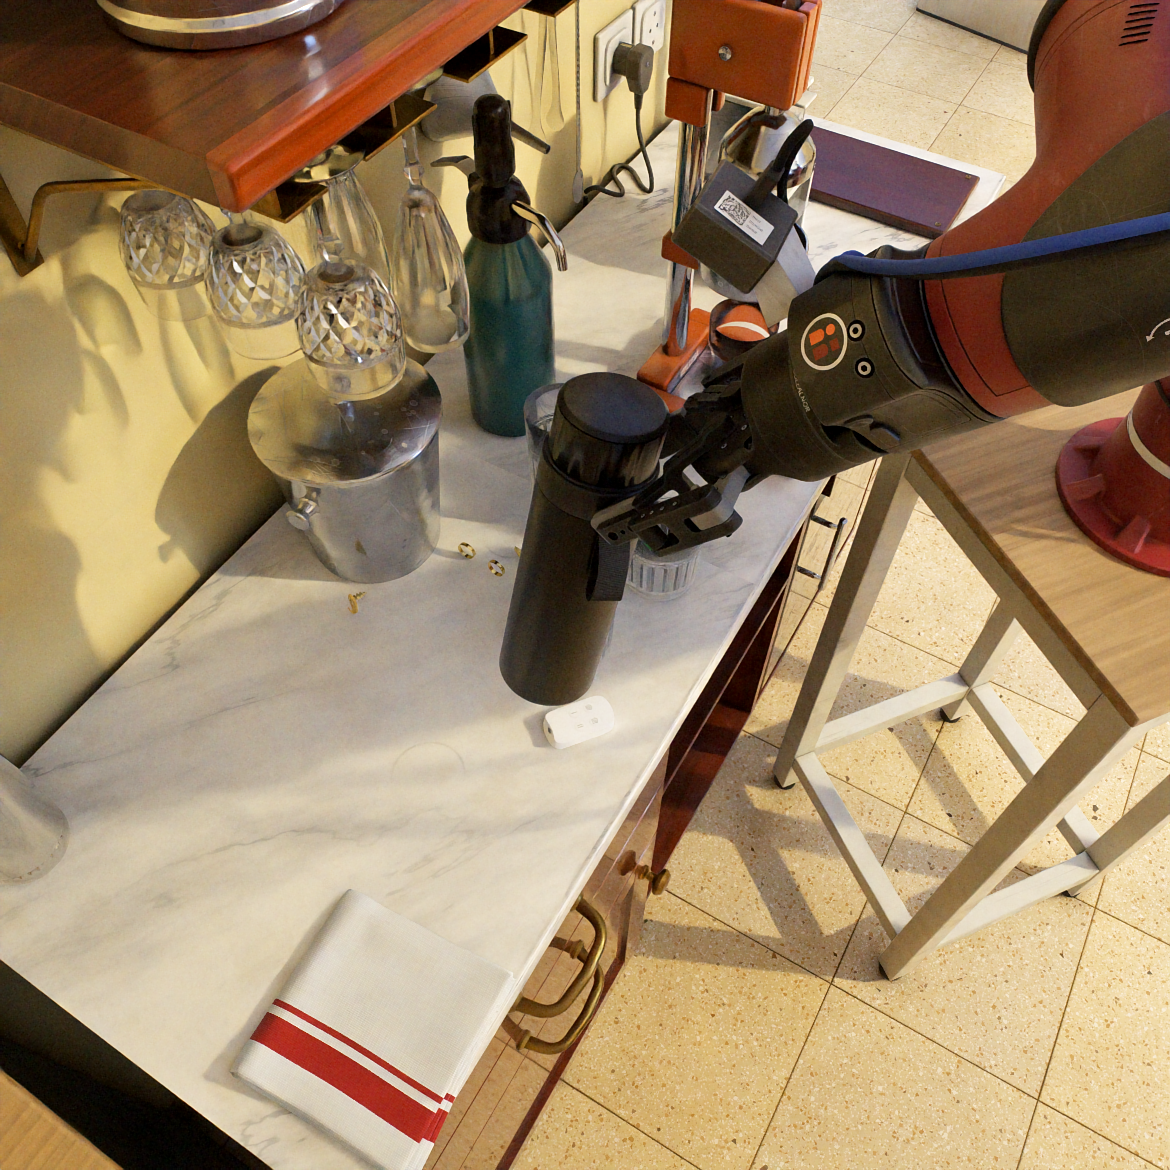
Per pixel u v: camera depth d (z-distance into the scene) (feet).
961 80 10.476
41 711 2.790
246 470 3.135
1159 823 4.517
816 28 2.593
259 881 2.564
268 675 2.922
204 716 2.842
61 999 2.389
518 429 3.444
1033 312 1.208
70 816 2.662
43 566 2.579
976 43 10.956
